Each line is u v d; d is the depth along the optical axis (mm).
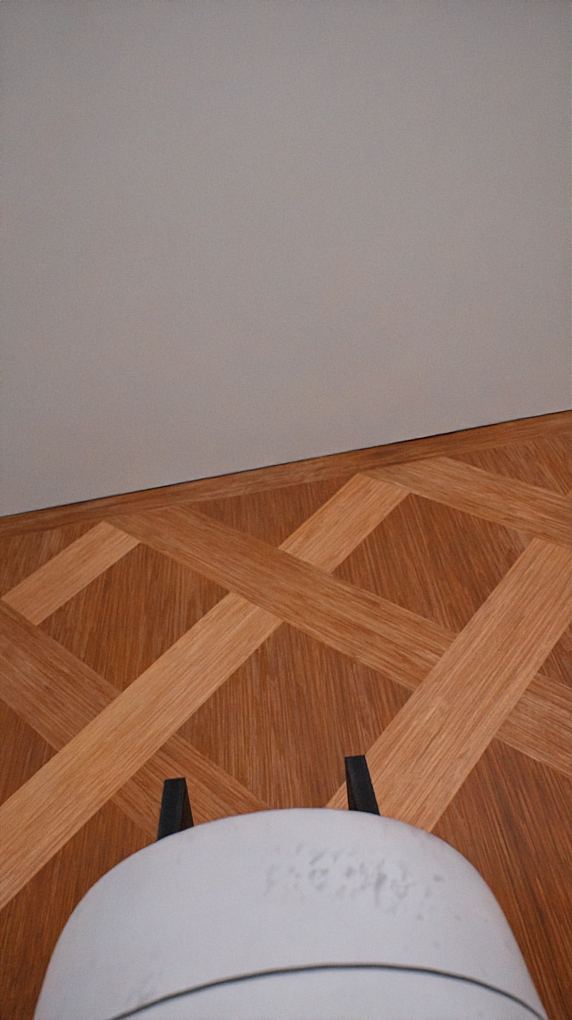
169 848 108
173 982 86
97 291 325
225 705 282
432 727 258
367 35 268
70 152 287
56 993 96
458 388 373
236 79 274
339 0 260
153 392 361
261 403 370
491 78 281
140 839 246
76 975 96
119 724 284
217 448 387
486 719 257
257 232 313
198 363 352
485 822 229
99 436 376
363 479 374
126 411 367
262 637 305
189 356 350
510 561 312
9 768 277
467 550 322
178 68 271
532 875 215
